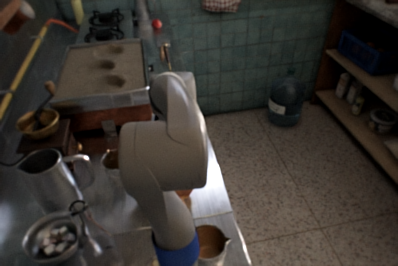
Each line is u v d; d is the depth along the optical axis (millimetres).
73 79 1020
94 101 931
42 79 1308
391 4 1817
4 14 602
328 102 2445
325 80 2524
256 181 2004
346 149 2220
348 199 1877
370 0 1883
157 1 1917
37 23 1419
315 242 1661
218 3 1913
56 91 971
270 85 2518
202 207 780
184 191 760
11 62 1092
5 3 639
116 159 861
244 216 1799
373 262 1568
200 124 263
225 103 2537
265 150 2230
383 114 2135
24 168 708
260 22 2151
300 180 2003
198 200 797
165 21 1816
